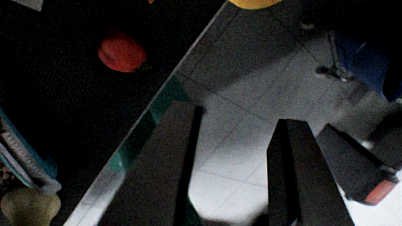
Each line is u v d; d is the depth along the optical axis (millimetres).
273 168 76
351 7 1232
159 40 295
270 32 1136
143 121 951
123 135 346
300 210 55
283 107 1433
